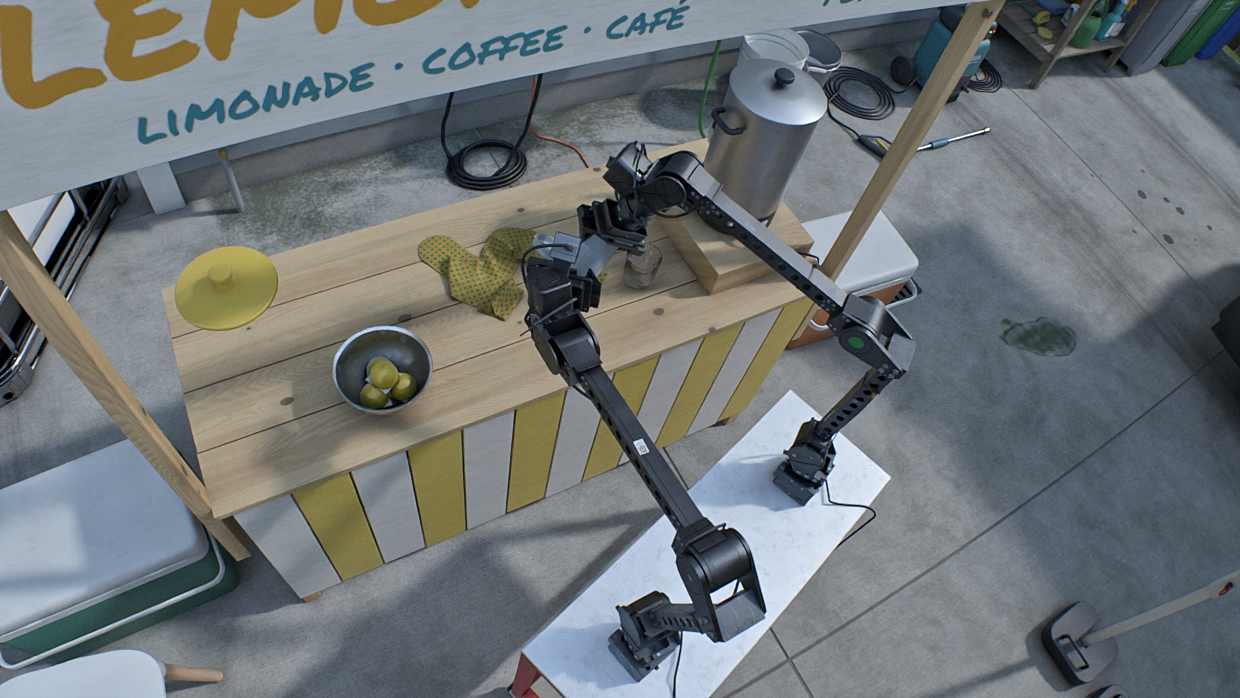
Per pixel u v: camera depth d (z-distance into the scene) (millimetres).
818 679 2110
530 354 1654
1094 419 2820
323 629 1968
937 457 2603
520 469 1906
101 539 1614
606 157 3159
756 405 2602
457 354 1624
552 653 1386
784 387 2663
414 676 1944
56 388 2193
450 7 750
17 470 2025
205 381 1486
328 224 2732
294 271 1671
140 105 657
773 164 1621
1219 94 4681
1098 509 2587
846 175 3357
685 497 1016
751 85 1552
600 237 1395
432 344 1627
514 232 1829
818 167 3354
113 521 1644
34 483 1649
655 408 2024
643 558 1520
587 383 1127
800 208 3184
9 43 541
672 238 1895
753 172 1644
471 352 1632
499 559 2165
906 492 2505
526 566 2167
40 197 670
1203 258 3553
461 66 819
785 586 1533
